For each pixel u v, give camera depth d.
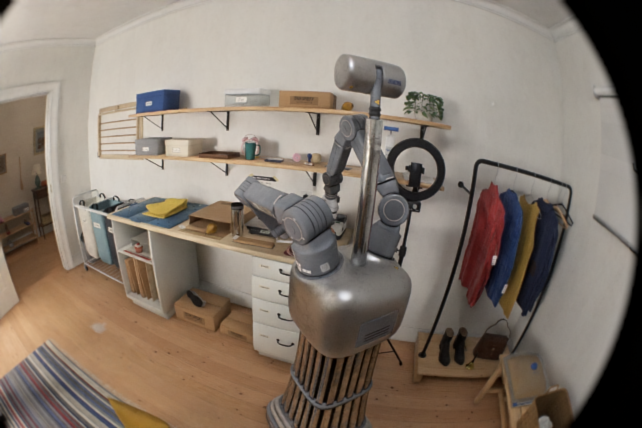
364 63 0.726
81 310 2.099
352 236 2.041
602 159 0.695
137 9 1.793
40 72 1.751
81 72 2.335
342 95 1.779
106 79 2.425
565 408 0.483
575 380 0.580
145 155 2.121
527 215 1.260
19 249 2.867
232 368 1.824
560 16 0.607
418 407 1.439
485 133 1.509
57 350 1.525
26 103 2.605
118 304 2.318
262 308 1.745
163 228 1.853
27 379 1.071
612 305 0.481
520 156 1.441
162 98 1.920
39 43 1.525
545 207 1.197
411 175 1.360
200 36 1.959
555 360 0.917
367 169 0.834
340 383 1.009
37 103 2.840
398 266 0.955
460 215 1.728
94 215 2.432
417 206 1.375
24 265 2.523
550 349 1.039
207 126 2.173
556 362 0.894
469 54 1.374
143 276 2.229
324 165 1.813
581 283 0.893
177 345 1.970
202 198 2.381
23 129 2.710
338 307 0.803
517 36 1.138
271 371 1.828
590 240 0.863
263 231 1.839
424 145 1.288
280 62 1.840
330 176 1.277
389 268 0.926
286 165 1.738
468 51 1.369
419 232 1.865
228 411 1.454
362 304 0.809
